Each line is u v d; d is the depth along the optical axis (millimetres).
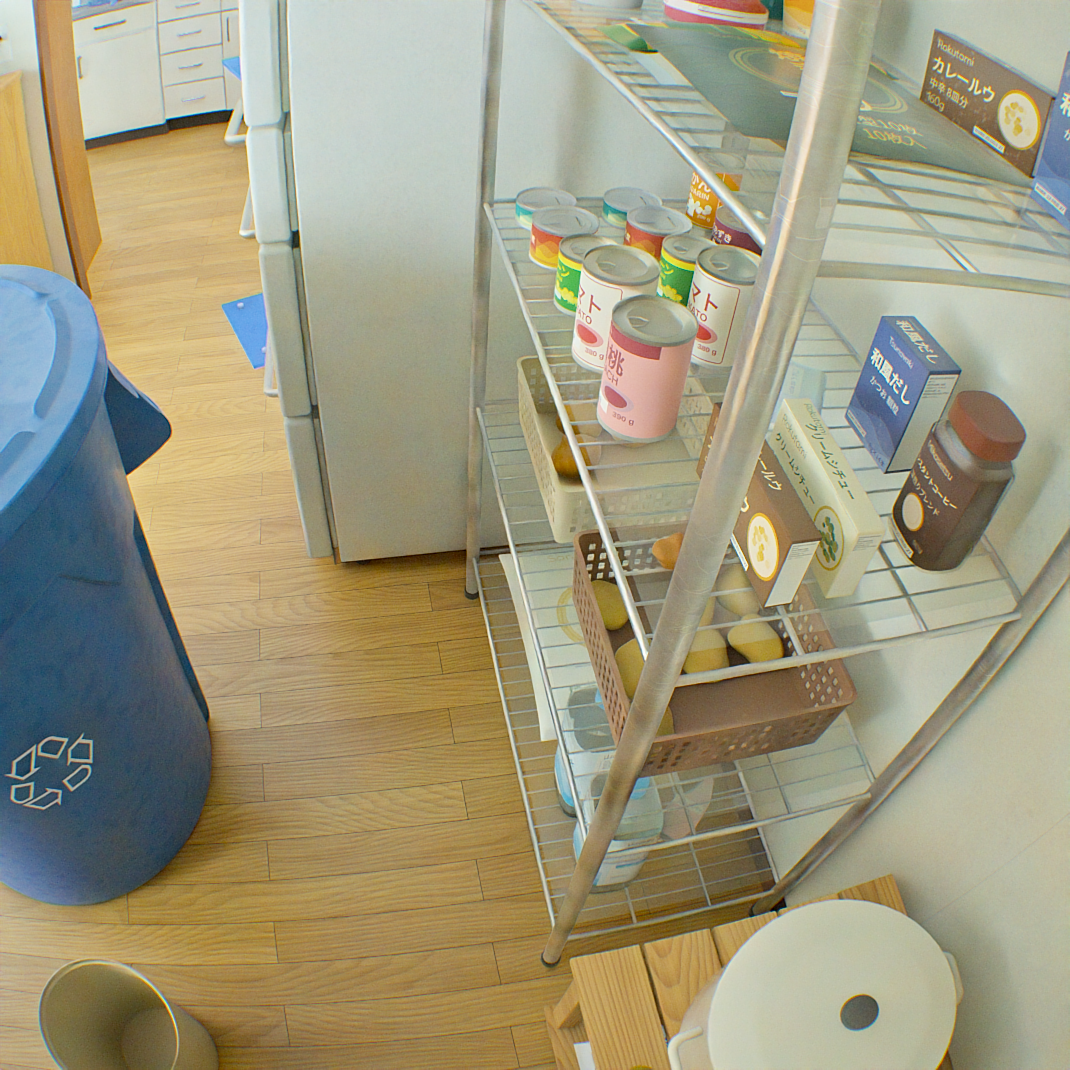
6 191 1758
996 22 543
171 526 1770
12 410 736
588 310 770
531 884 1298
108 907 1178
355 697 1520
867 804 915
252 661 1553
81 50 2900
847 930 665
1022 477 673
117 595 946
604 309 757
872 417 747
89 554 832
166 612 1198
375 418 1415
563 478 1224
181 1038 853
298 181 1065
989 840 730
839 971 634
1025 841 669
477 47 968
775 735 892
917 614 636
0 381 768
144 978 881
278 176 1054
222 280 2481
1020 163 497
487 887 1290
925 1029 584
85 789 963
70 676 861
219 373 2150
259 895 1240
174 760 1179
